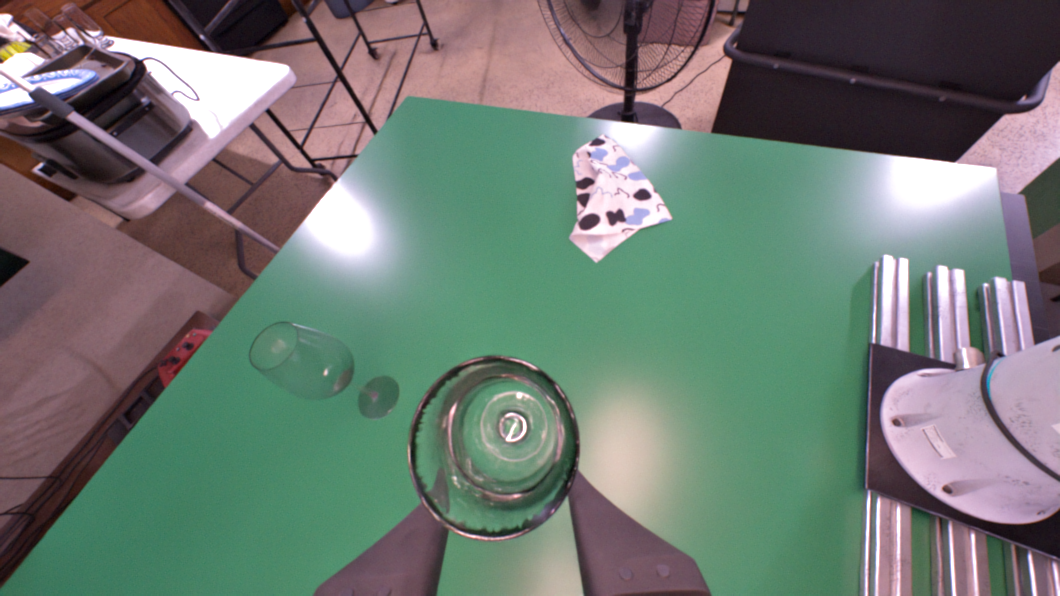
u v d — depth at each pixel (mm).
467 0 3057
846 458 465
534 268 679
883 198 630
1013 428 320
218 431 626
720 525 453
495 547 481
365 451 568
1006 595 386
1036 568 371
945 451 383
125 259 1027
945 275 522
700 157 741
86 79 1062
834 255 596
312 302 726
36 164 1370
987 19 853
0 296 854
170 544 550
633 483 490
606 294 629
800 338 543
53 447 1008
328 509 537
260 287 768
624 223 685
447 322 654
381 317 682
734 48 1182
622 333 591
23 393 930
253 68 1464
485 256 710
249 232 1388
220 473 590
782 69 1131
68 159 1096
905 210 613
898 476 419
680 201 697
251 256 2018
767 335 553
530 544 476
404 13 3133
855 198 639
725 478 475
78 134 1053
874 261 580
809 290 575
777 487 462
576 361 582
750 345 550
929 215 602
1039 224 1204
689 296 603
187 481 592
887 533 402
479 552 481
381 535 509
